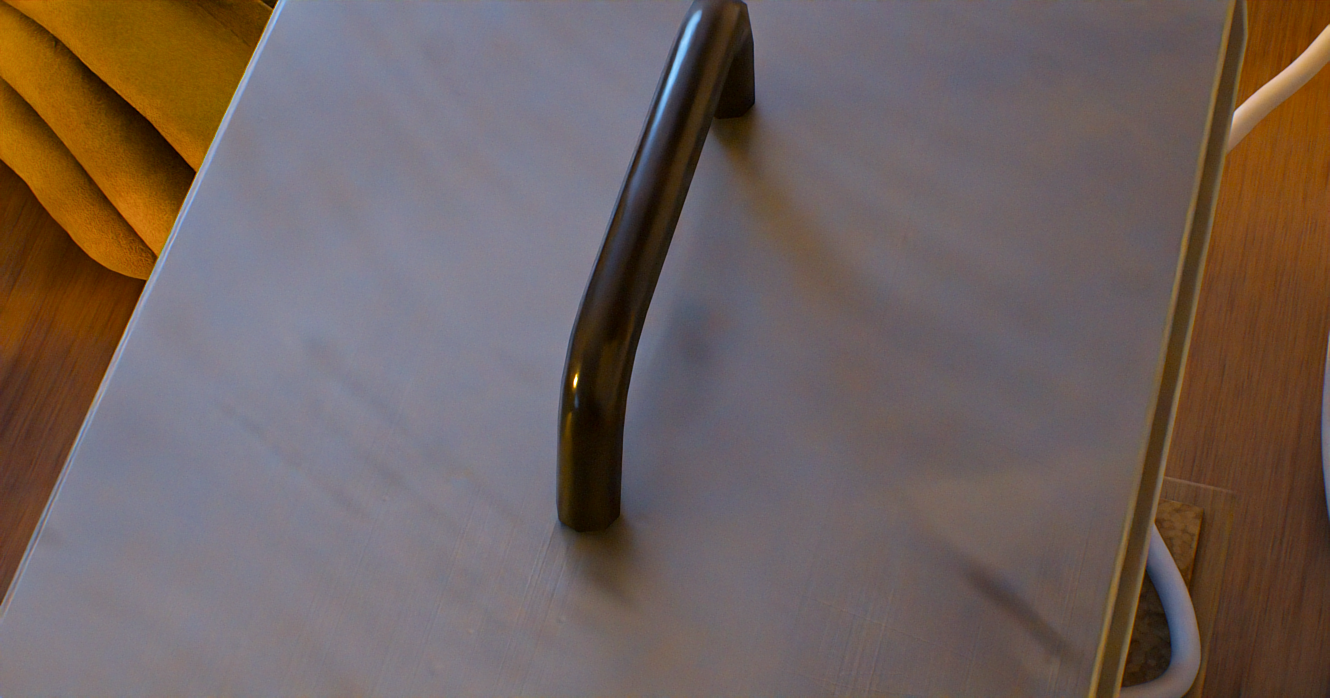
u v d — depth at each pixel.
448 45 0.462
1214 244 0.767
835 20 0.466
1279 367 0.743
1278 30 0.812
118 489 0.413
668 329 0.430
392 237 0.440
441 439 0.418
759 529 0.410
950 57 0.461
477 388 0.424
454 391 0.423
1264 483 0.723
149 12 0.747
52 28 0.737
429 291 0.434
